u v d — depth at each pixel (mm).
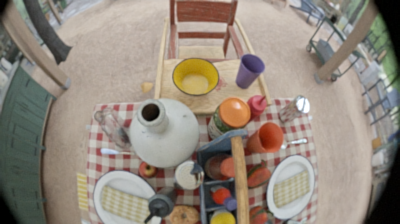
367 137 1076
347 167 947
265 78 1498
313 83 1515
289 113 426
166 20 678
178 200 375
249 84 480
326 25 2766
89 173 386
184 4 604
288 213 316
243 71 433
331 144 1130
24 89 726
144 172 356
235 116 315
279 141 356
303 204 321
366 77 1432
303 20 2443
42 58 863
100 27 1985
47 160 991
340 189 831
